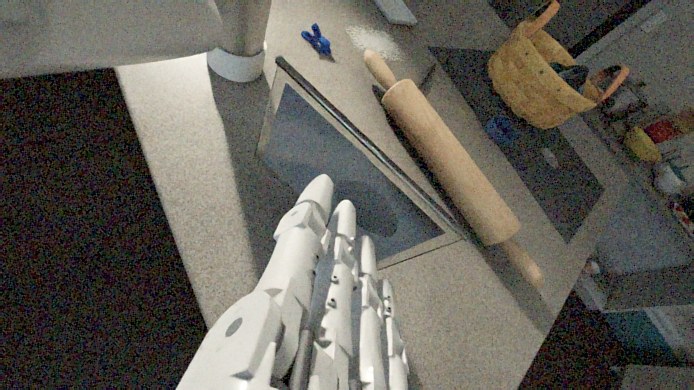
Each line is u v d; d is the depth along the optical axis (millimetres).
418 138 370
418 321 279
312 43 404
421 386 250
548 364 1558
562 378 1558
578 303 1958
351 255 104
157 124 248
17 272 774
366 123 381
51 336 750
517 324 340
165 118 254
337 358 62
